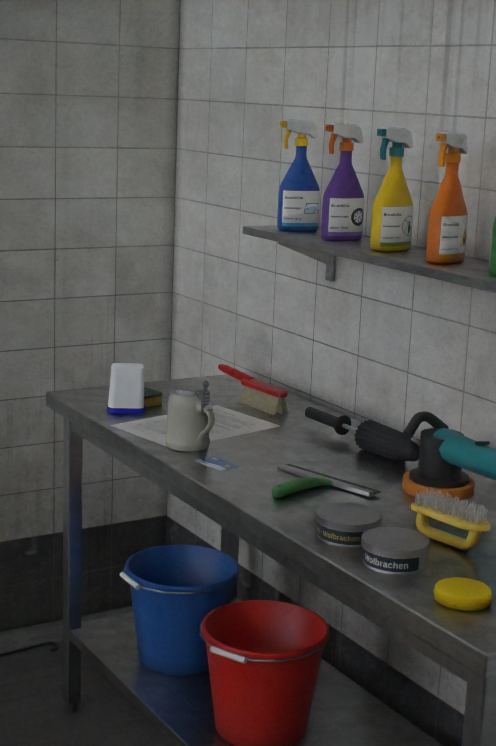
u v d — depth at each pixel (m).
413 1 2.769
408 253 2.699
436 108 2.733
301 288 3.261
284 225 3.022
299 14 3.161
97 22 3.574
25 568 3.836
